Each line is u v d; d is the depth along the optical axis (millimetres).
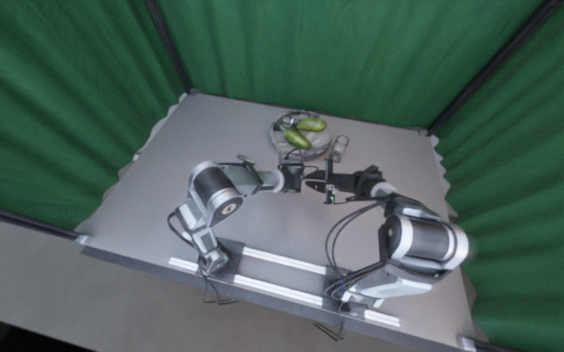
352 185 558
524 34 617
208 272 529
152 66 903
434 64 776
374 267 331
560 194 476
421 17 666
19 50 498
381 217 775
